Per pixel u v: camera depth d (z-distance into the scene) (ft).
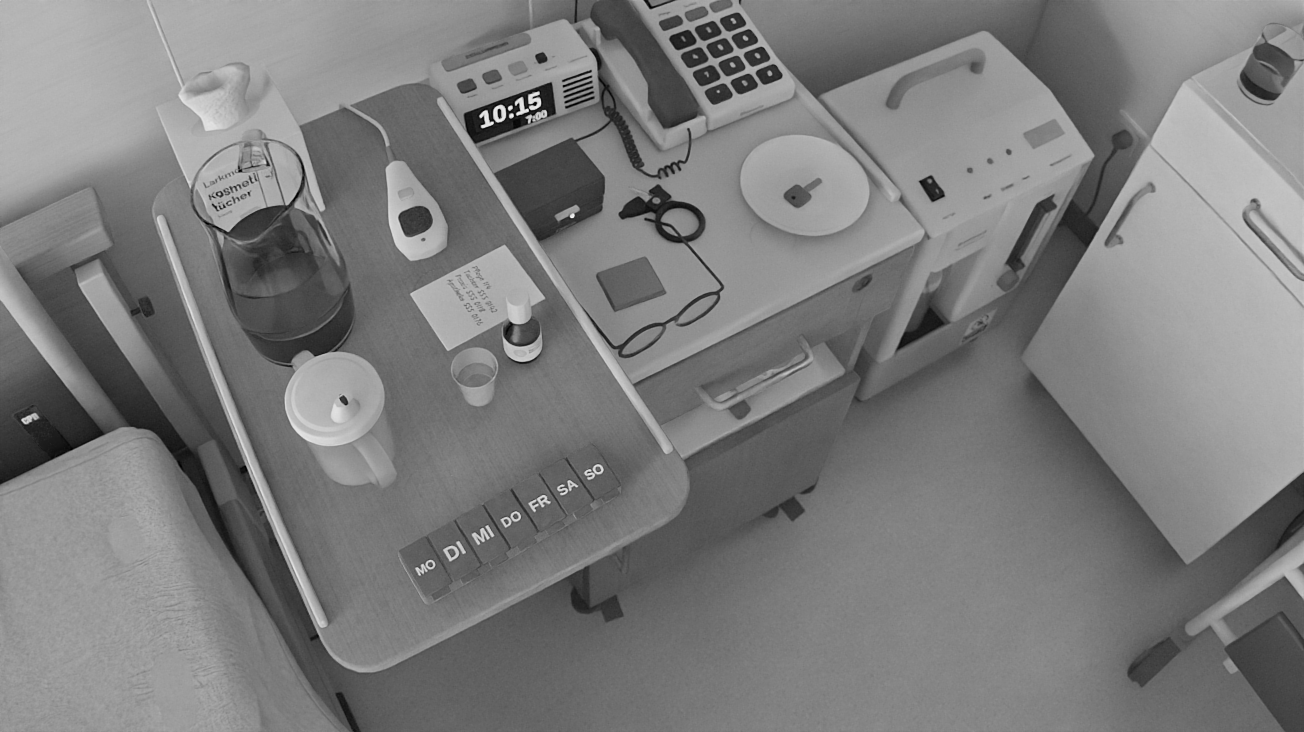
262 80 3.209
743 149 3.995
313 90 4.047
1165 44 5.808
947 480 6.155
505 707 5.358
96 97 3.487
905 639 5.619
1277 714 4.532
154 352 3.994
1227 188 4.374
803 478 5.424
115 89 3.510
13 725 3.056
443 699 5.366
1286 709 4.471
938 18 6.020
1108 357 5.601
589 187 3.638
